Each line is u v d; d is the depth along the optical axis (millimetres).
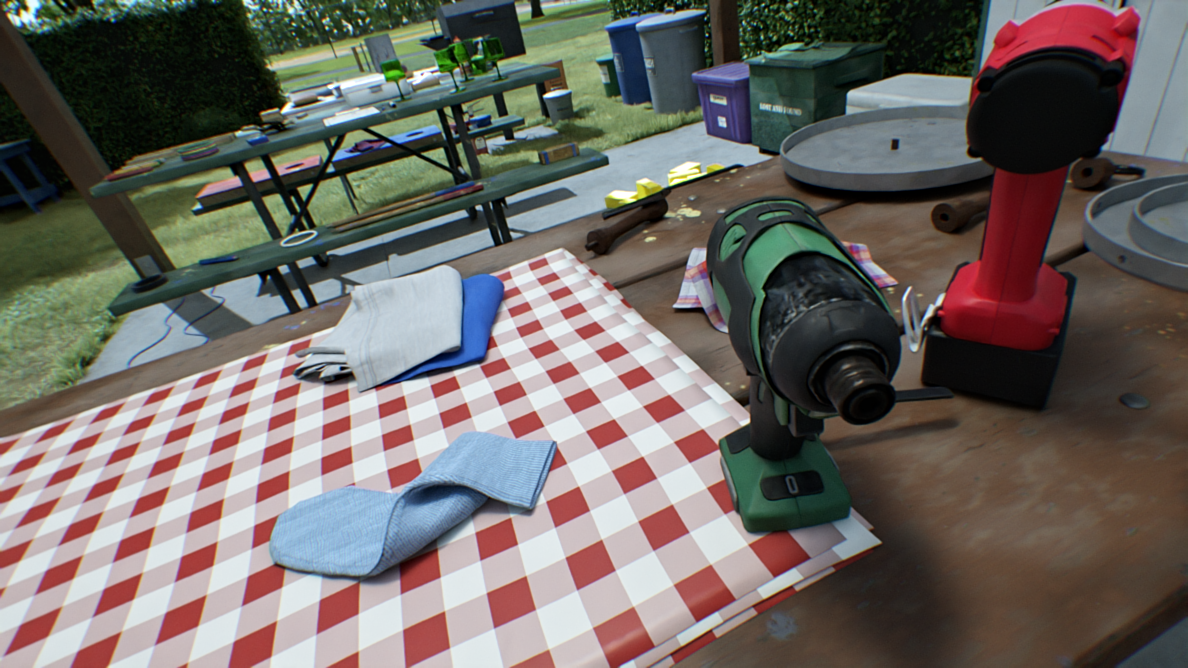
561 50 10993
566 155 2373
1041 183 309
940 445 366
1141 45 1516
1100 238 502
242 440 515
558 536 359
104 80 6483
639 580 321
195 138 6459
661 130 4293
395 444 469
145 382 654
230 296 3047
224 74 6891
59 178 6750
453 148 3044
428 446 459
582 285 647
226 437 524
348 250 3328
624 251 713
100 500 479
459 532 377
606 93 5827
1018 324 344
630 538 347
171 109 6863
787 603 298
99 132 6701
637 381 477
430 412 498
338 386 563
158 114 6838
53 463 541
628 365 499
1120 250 482
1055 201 315
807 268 232
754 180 841
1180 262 468
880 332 205
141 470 505
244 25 6743
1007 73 273
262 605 357
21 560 434
